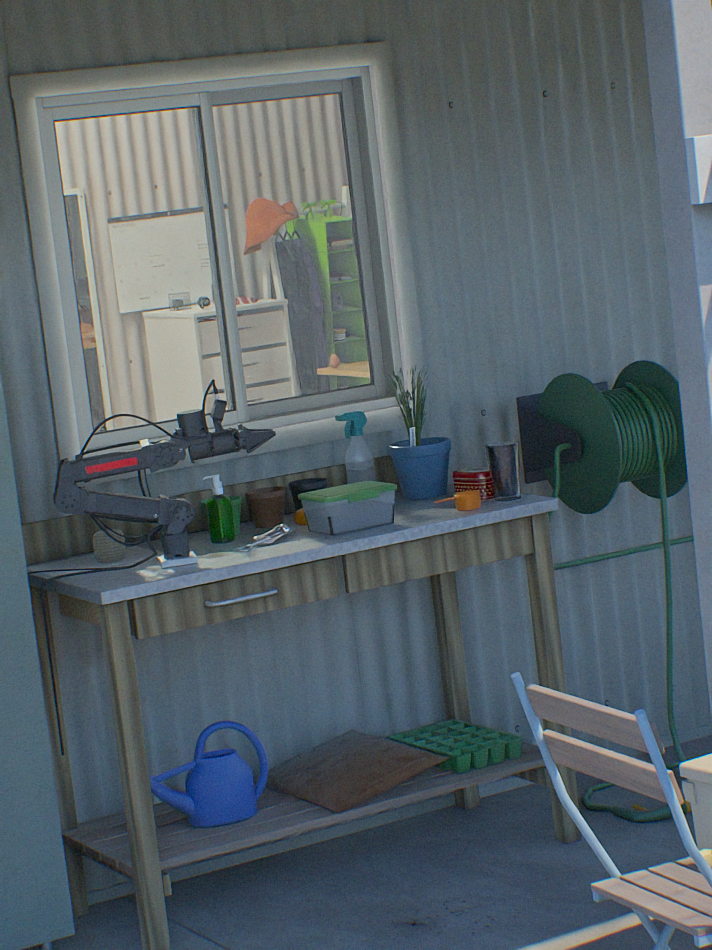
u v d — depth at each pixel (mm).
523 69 6602
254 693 6283
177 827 5883
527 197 6624
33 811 5530
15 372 5906
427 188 6458
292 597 5702
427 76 6453
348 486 5957
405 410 6297
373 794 5873
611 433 6311
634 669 6891
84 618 5778
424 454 6222
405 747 6056
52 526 5941
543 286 6676
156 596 5526
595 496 6419
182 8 6090
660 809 6237
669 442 6455
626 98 6764
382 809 5910
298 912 5835
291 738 6359
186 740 6208
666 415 6453
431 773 6114
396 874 6045
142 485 5783
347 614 6405
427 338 6501
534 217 6651
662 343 6889
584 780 6698
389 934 5602
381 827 6466
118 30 5994
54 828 5558
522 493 6672
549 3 6619
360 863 6169
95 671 6070
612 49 6747
